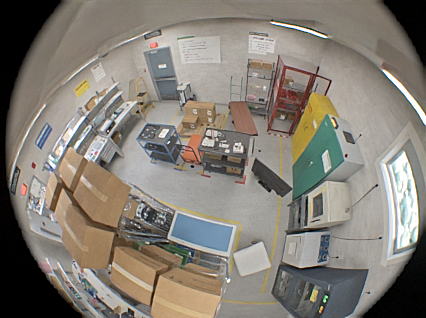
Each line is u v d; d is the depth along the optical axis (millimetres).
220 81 3772
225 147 2350
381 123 781
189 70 3623
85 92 2036
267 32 2264
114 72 2821
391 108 561
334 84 1914
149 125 2795
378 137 849
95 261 407
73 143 1968
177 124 4074
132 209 1069
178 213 1734
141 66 3614
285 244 1959
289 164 3131
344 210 1130
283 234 2187
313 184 1794
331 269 852
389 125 632
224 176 3034
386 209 502
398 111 445
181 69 3625
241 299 1390
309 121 2411
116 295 671
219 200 2714
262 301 1302
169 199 2726
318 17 188
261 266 1416
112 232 695
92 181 699
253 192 2784
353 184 1266
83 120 2182
